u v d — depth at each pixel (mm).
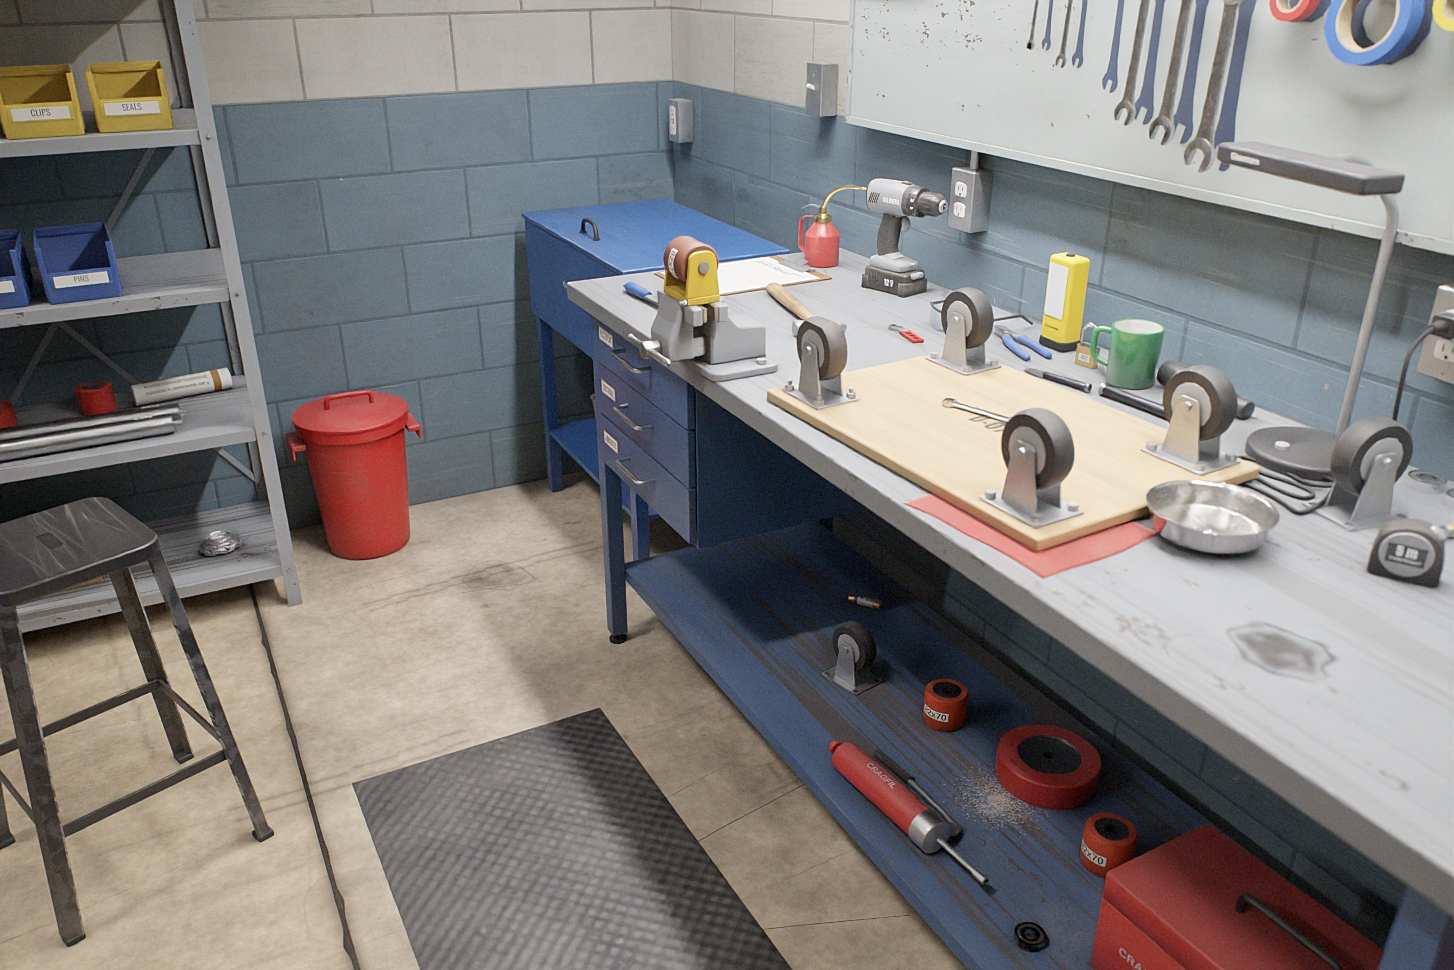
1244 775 1961
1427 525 1272
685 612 2579
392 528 3219
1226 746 1064
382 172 3131
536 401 3600
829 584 2691
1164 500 1436
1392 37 1395
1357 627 1205
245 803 2158
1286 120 1596
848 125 2635
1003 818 1963
